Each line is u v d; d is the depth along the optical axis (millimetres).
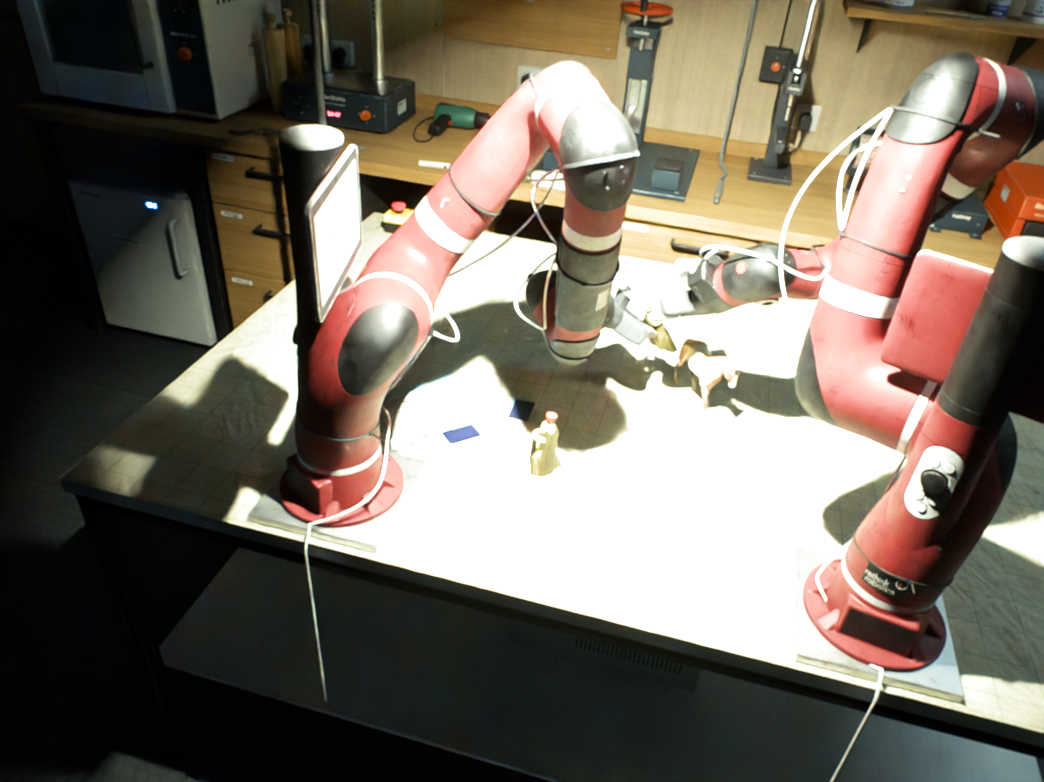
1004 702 1117
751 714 1701
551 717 1662
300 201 1033
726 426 1617
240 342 1751
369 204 2662
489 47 2784
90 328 3207
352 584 1918
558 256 1207
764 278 1303
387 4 2797
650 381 1736
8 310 3277
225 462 1421
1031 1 2211
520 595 1216
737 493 1448
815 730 1680
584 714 1673
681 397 1693
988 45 2393
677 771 1583
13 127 3516
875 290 1069
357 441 1237
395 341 1139
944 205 1179
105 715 1841
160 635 2031
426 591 1281
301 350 1171
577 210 1098
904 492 1049
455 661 1759
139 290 3023
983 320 908
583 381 1717
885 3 2281
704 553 1317
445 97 2916
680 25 2586
